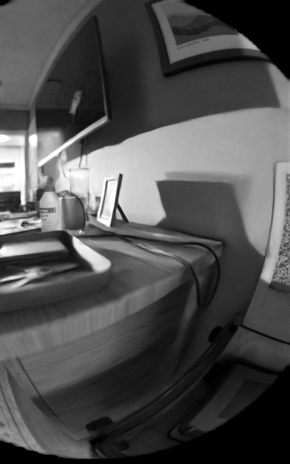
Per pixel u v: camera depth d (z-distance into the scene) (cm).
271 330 14.7
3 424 27.9
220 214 35.8
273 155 21.5
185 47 27.8
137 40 42.3
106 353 20.8
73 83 55.7
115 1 37.2
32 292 14.6
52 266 23.6
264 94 17.5
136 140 57.2
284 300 14.2
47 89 83.0
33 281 20.1
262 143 23.1
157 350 29.6
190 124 38.2
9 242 31.2
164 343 30.5
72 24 77.9
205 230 40.0
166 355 33.6
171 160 46.3
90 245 35.8
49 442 23.8
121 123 62.4
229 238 34.2
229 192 33.0
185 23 21.2
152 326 25.6
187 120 38.6
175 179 46.3
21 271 22.7
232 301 33.0
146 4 23.8
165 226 51.9
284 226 15.7
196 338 42.0
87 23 36.3
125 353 23.3
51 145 89.5
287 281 14.2
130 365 25.3
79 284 16.8
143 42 40.6
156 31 31.0
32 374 14.9
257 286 19.5
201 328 40.8
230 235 33.9
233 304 32.6
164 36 30.7
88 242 37.9
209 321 38.6
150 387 36.5
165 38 31.0
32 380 15.0
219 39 17.2
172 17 22.6
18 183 506.4
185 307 31.6
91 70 43.9
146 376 31.3
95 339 19.0
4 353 11.1
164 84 41.1
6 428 25.6
